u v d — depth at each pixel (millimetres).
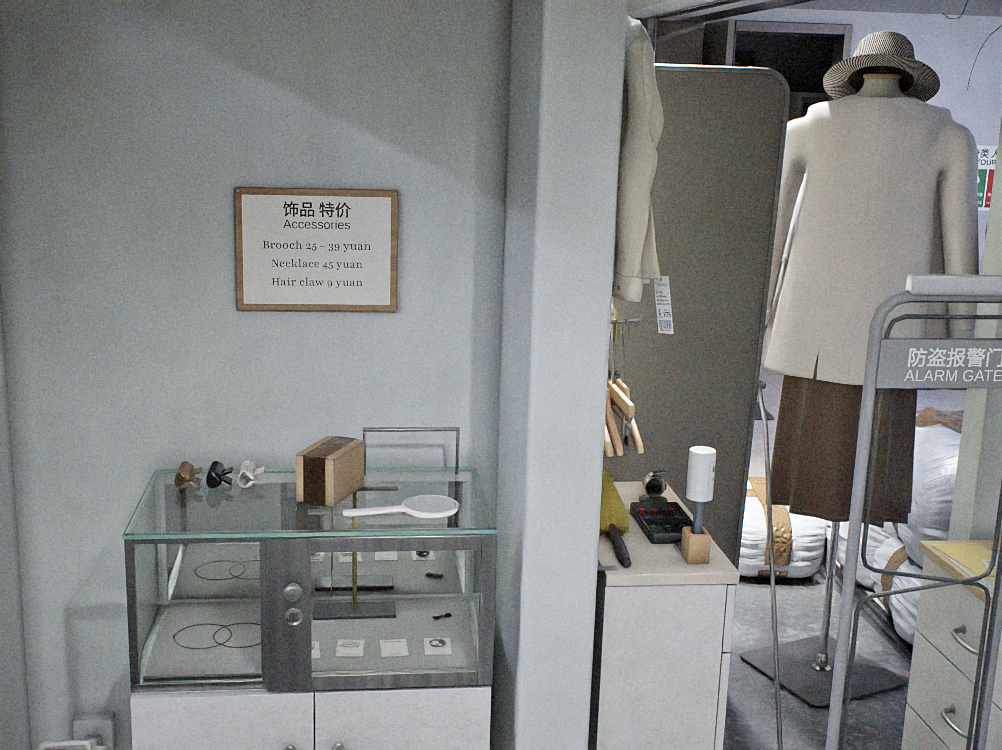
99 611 2672
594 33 2084
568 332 2206
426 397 2647
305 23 2431
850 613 2245
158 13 2393
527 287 2247
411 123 2503
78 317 2515
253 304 2540
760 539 4432
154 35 2402
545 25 2074
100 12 2380
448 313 2608
